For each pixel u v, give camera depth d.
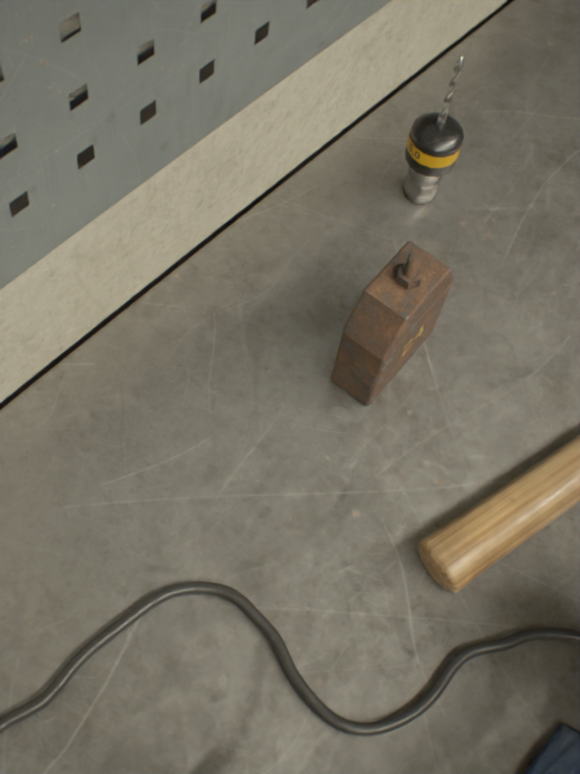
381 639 0.562
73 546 0.571
